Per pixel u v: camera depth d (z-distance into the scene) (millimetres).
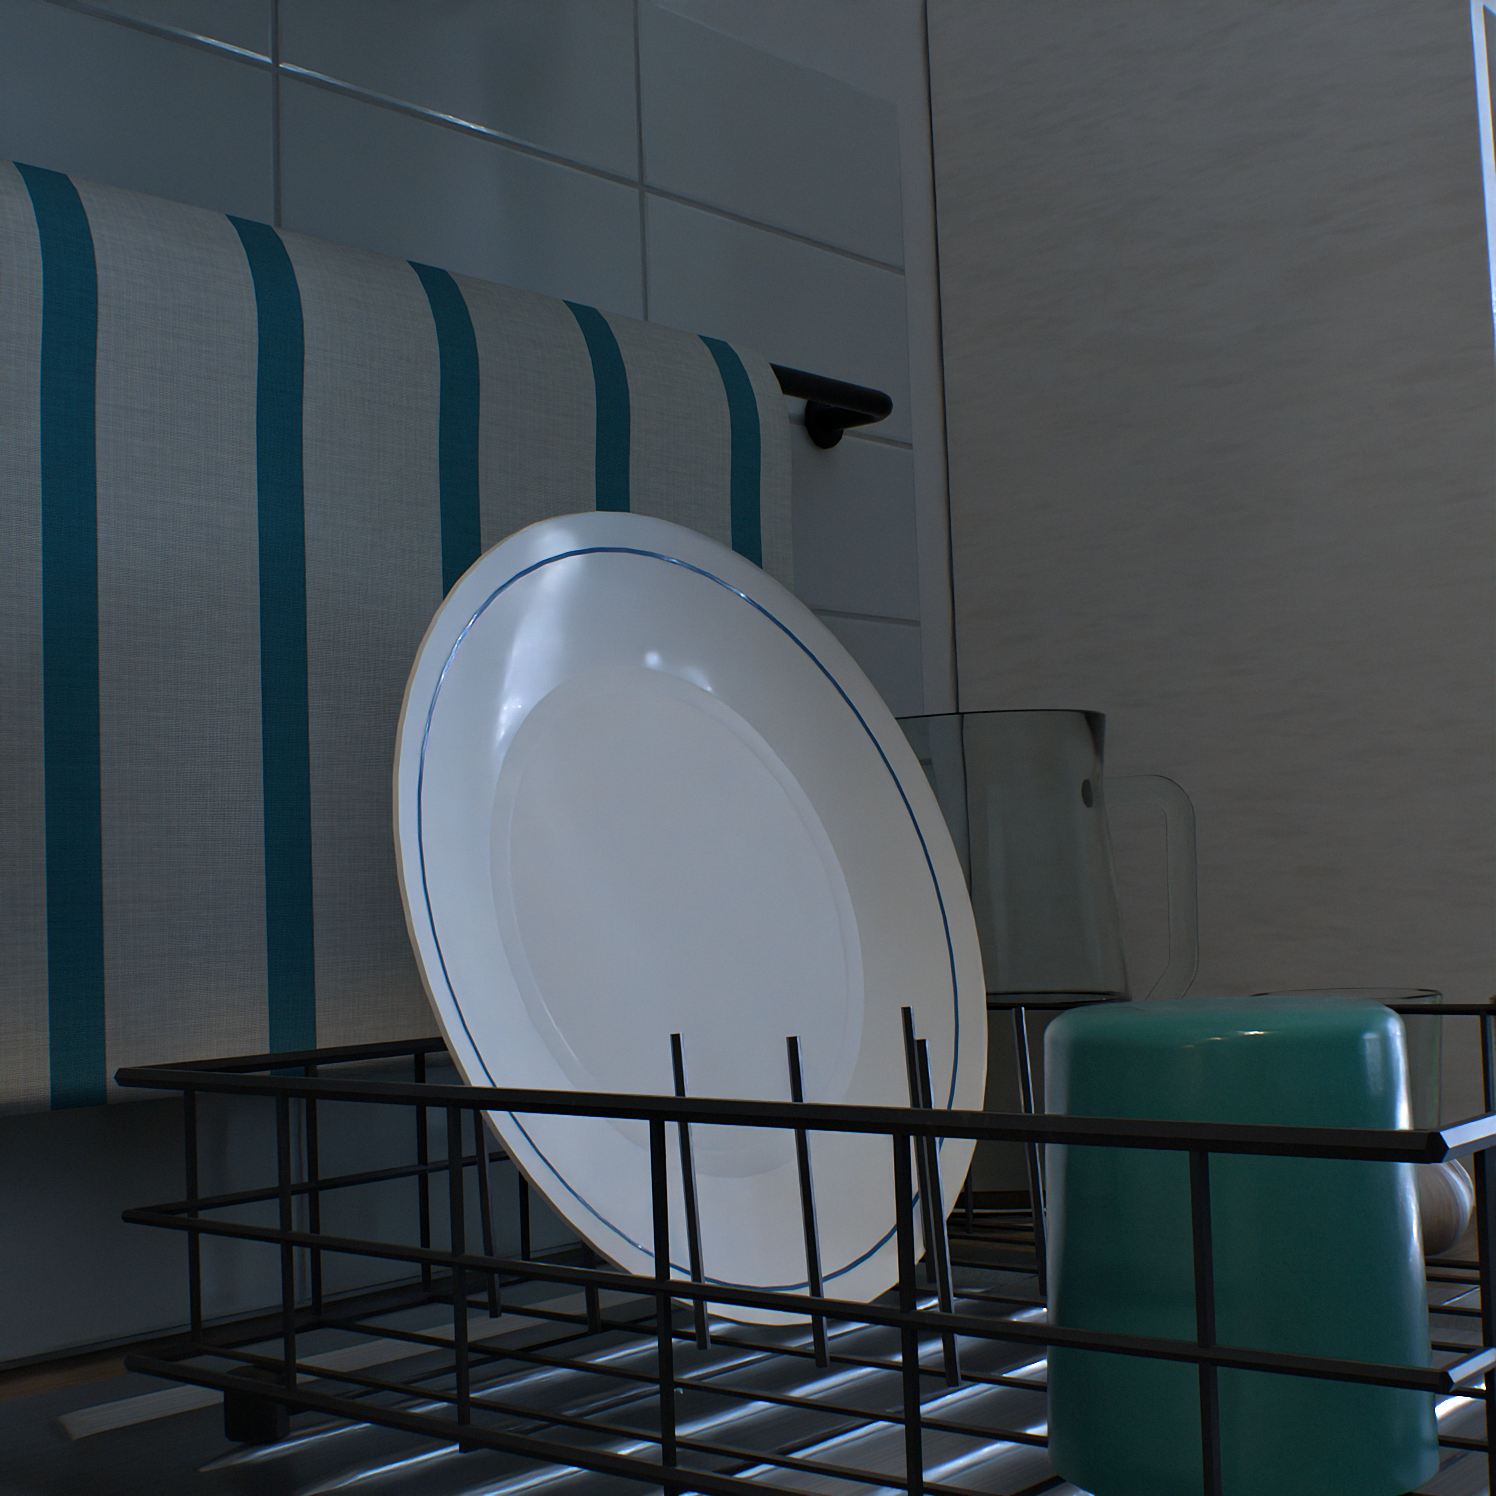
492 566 634
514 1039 590
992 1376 540
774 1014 684
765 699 730
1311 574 990
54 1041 626
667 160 966
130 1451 590
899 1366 557
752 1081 666
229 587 686
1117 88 1063
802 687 740
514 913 614
